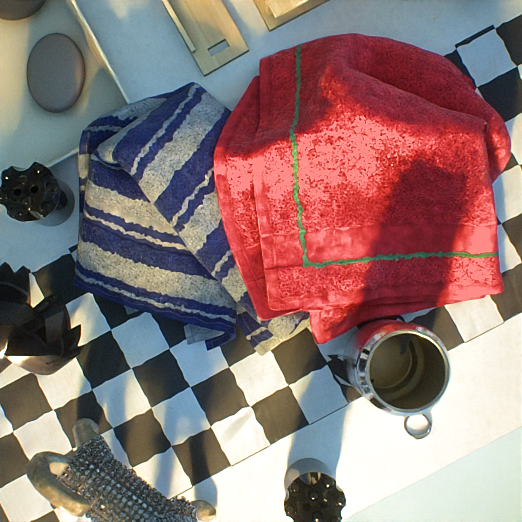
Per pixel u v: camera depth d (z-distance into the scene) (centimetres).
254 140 72.3
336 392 76.7
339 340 76.9
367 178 73.4
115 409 76.7
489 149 74.9
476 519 76.4
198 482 76.5
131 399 76.7
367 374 64.5
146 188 71.5
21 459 76.6
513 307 76.9
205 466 76.5
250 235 72.9
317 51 75.0
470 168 71.5
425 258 75.1
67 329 75.8
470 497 76.4
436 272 75.4
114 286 75.3
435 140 70.8
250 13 77.9
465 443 76.6
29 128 77.2
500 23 77.7
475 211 73.3
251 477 76.6
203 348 76.9
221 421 76.6
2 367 72.8
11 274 74.1
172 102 73.6
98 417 76.7
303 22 77.9
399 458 76.6
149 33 77.9
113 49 77.8
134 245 74.2
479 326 76.9
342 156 72.2
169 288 74.2
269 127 73.4
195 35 77.2
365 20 77.8
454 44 77.7
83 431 72.9
